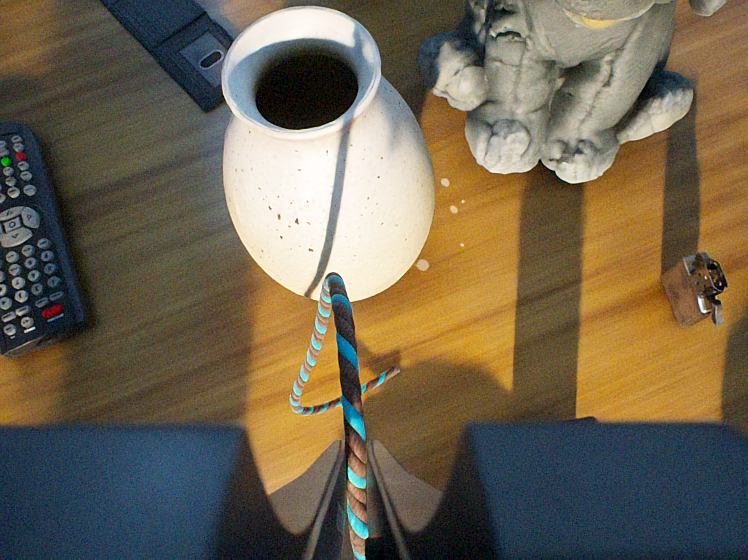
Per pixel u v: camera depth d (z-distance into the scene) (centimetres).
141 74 45.6
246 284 39.2
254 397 36.6
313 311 38.4
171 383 37.2
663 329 37.0
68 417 36.7
